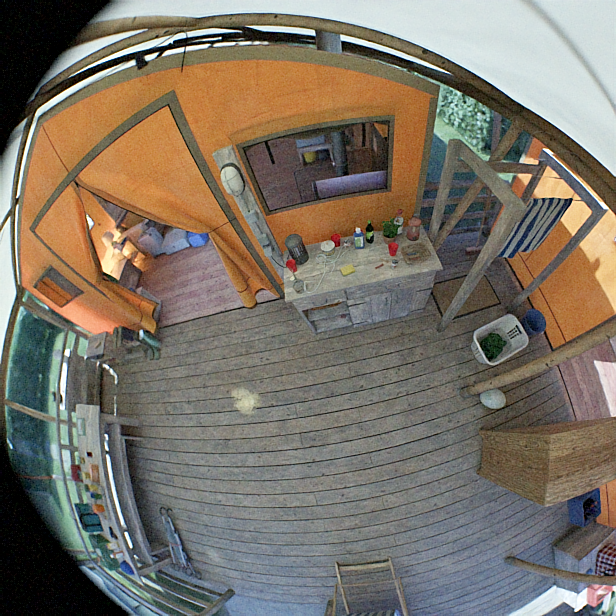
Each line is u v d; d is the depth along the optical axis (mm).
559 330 2096
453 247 2938
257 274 2031
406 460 1796
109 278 1542
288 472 1706
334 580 1119
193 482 1504
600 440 874
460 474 1707
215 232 1471
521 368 1448
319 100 944
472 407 2014
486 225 2879
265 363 2211
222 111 805
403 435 1909
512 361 2220
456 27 268
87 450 802
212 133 886
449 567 1188
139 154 732
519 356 2267
